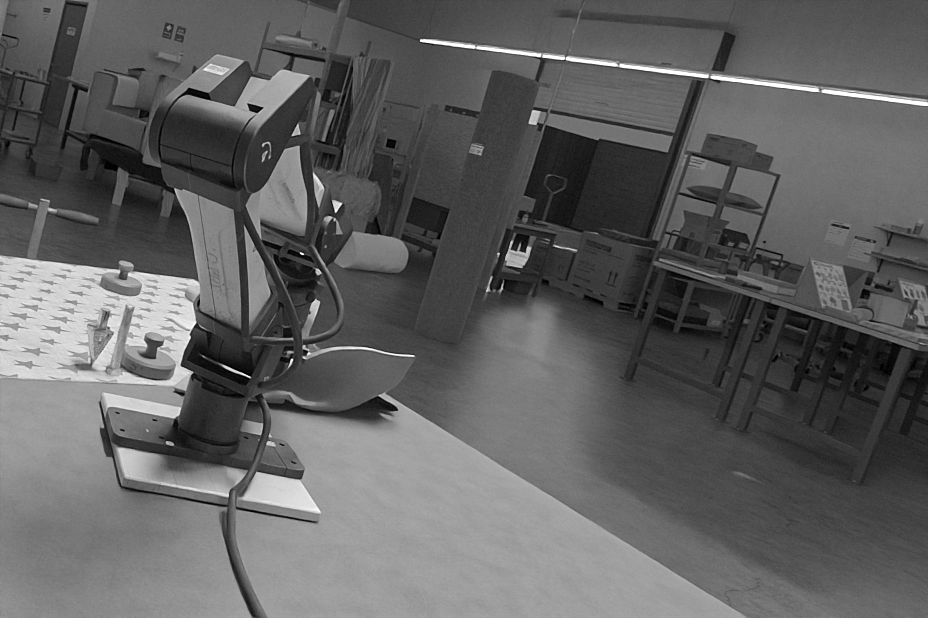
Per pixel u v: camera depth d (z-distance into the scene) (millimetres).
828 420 6144
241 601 662
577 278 9998
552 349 6623
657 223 12911
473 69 16166
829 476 5022
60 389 983
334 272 7532
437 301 5913
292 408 1114
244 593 674
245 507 808
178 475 819
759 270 11683
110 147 8207
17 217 6449
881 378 9635
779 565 3493
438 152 9531
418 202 9719
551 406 4999
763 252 11309
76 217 2693
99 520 726
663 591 862
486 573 806
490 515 939
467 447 1136
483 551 849
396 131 17164
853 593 3401
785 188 11567
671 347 8116
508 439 4207
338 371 1127
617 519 3542
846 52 11211
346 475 947
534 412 4787
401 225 9773
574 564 872
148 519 748
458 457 1090
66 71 14366
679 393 6216
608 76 13850
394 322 6156
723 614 846
